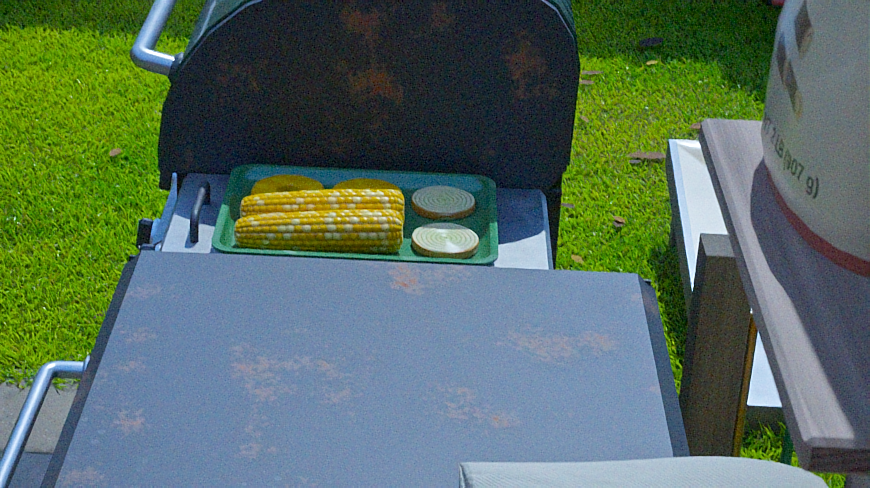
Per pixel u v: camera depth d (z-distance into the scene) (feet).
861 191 2.754
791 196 2.941
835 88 2.765
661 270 12.838
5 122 14.797
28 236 12.889
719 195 3.151
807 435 2.384
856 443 2.373
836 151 2.781
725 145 3.283
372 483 4.667
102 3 17.513
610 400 5.107
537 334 5.443
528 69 6.640
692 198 12.486
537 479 3.611
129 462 4.704
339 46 6.610
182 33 16.797
